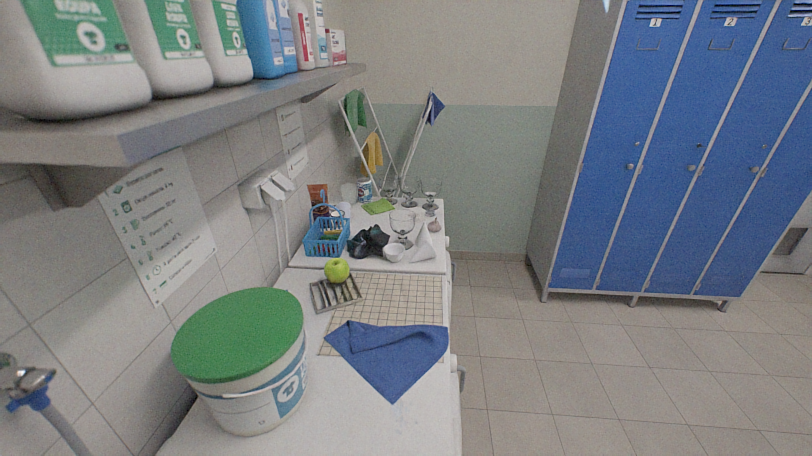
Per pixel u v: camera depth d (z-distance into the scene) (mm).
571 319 2066
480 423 1500
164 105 431
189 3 491
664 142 1611
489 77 1972
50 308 473
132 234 593
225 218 863
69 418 504
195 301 764
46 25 305
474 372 1730
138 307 615
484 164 2239
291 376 627
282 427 655
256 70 721
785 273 2493
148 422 648
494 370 1741
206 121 415
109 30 356
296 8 885
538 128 2098
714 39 1392
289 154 1227
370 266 1125
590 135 1619
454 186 2335
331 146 1740
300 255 1182
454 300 2213
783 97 1482
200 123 405
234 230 904
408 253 1196
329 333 863
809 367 1775
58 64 317
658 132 1590
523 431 1470
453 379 965
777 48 1394
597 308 2154
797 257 2423
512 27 1839
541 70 1934
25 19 295
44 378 401
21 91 314
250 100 512
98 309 541
